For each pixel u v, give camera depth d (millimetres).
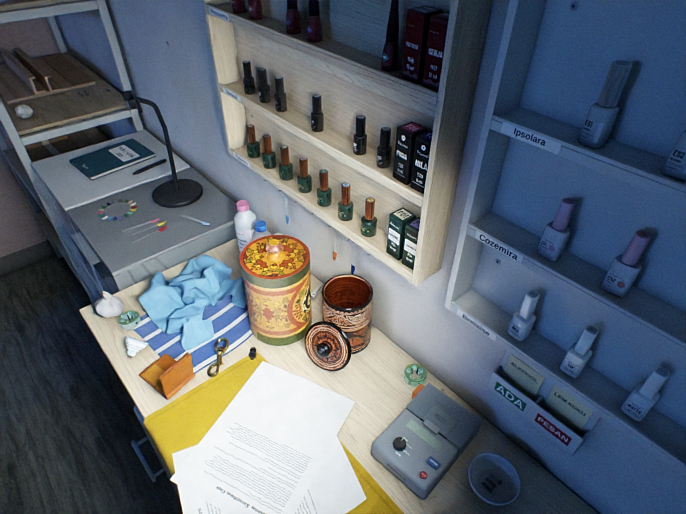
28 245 2467
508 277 688
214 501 777
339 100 809
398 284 930
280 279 898
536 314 678
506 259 676
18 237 2415
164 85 1424
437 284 837
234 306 1114
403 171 702
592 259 573
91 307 1113
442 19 544
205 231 1252
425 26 568
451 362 906
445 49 542
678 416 577
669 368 559
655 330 495
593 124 470
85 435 1787
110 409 1868
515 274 675
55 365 2028
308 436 865
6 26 1973
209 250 1272
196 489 792
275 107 910
